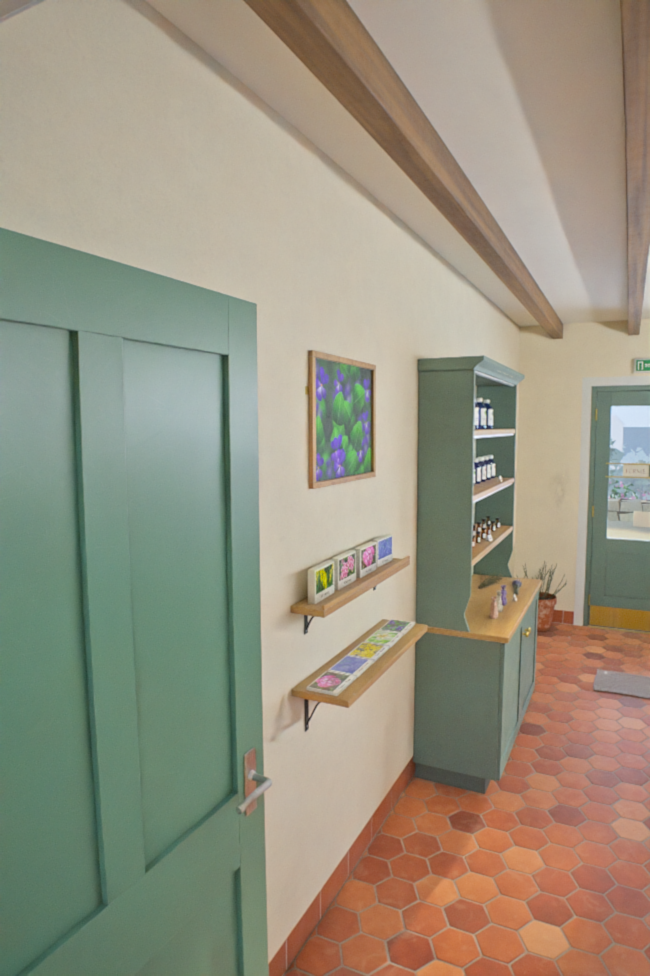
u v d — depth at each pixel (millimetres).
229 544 1289
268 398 1752
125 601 1022
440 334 3273
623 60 1242
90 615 957
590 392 5337
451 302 3449
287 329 1832
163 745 1137
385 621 2608
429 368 2909
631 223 2288
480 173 2162
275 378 1782
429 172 1847
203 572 1227
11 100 985
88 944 964
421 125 1715
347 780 2375
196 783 1228
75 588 945
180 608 1168
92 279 932
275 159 1732
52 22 1044
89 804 981
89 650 963
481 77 1545
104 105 1164
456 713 3005
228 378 1255
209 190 1471
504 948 2056
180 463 1153
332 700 1870
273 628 1826
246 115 1594
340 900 2299
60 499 915
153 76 1278
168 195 1342
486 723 2941
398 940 2104
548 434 5530
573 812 2819
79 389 923
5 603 838
